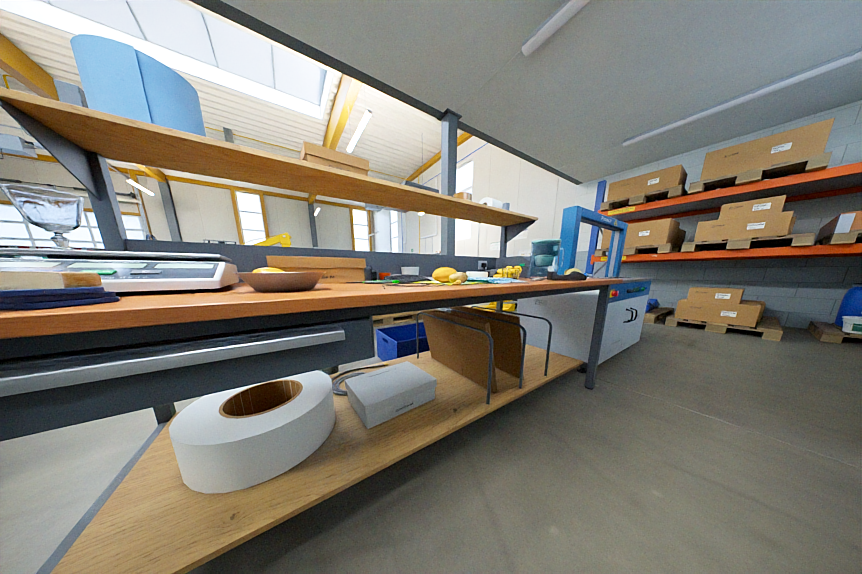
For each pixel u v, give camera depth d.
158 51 4.445
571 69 1.925
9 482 0.734
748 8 1.481
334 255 1.045
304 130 6.689
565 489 0.705
